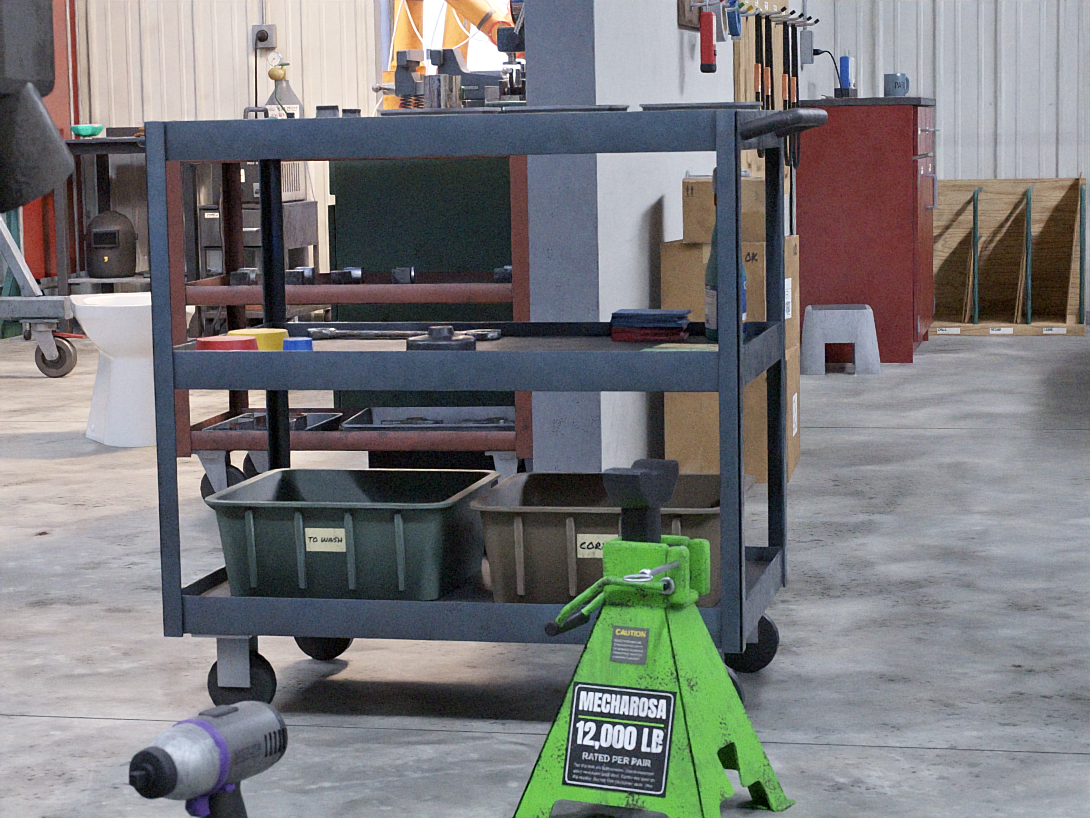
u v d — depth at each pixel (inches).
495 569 138.85
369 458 238.58
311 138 134.73
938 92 402.47
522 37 232.51
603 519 136.73
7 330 417.87
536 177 201.42
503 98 234.09
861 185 342.58
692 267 232.03
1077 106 398.58
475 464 236.30
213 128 135.90
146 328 264.93
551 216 201.54
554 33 199.68
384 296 212.31
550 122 131.70
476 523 148.26
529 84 200.63
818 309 332.00
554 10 199.46
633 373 132.34
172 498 138.87
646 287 233.59
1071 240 399.30
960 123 402.99
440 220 233.17
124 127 431.47
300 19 425.44
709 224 230.41
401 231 234.14
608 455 215.48
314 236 412.33
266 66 427.78
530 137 132.04
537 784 118.22
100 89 435.07
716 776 116.00
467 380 134.42
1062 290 400.56
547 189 201.34
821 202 344.08
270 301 157.42
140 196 435.80
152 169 136.80
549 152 131.91
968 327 384.89
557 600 138.39
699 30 264.50
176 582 139.42
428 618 136.54
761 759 120.41
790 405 233.24
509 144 132.34
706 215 230.33
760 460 230.74
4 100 74.52
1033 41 398.92
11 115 74.70
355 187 234.62
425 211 233.39
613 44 216.55
